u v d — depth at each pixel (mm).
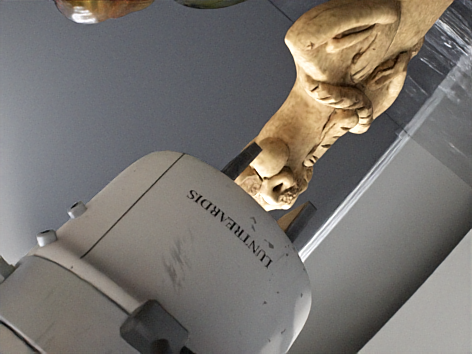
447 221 2021
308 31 182
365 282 1989
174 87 1000
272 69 1067
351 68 205
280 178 219
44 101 902
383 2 188
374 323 2200
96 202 150
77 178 1015
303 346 2053
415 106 775
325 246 1763
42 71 871
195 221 145
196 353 129
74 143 973
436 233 2030
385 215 1816
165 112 1020
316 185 1294
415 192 1822
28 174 963
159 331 108
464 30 305
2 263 136
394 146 1317
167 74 979
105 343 110
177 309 132
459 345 1463
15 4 787
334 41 188
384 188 1734
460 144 738
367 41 199
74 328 110
